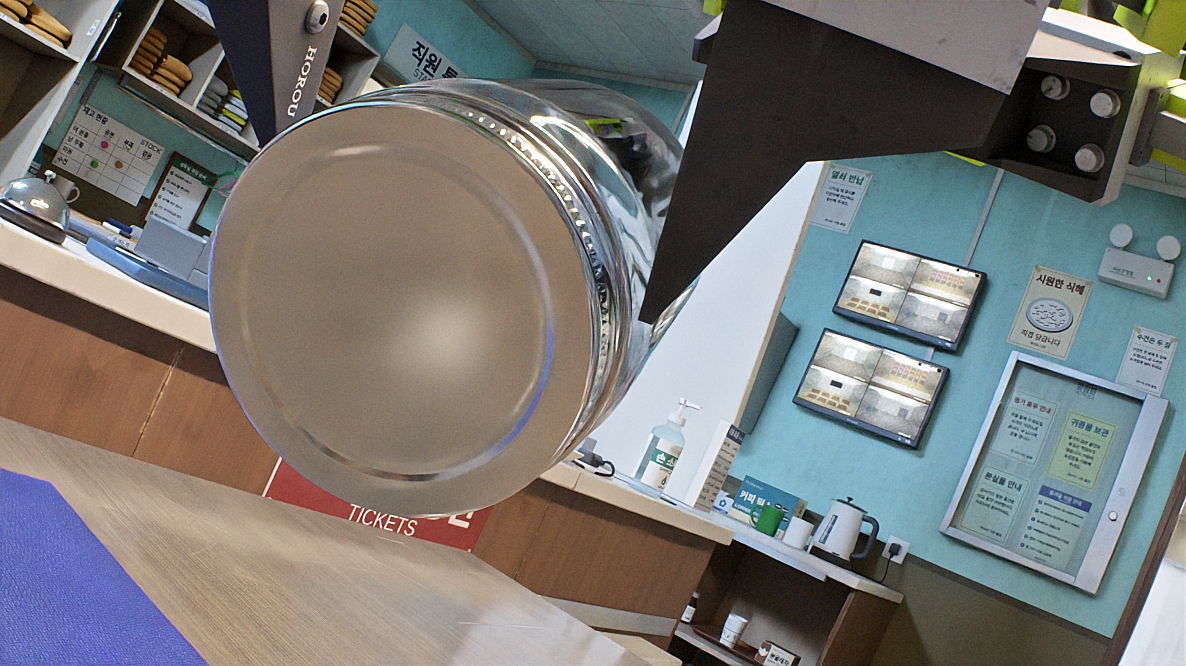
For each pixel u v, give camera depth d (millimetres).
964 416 3481
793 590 3586
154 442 1000
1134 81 207
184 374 1008
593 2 4249
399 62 4597
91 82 3471
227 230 158
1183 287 3196
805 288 4002
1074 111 217
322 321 158
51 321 873
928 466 3490
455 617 762
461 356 154
